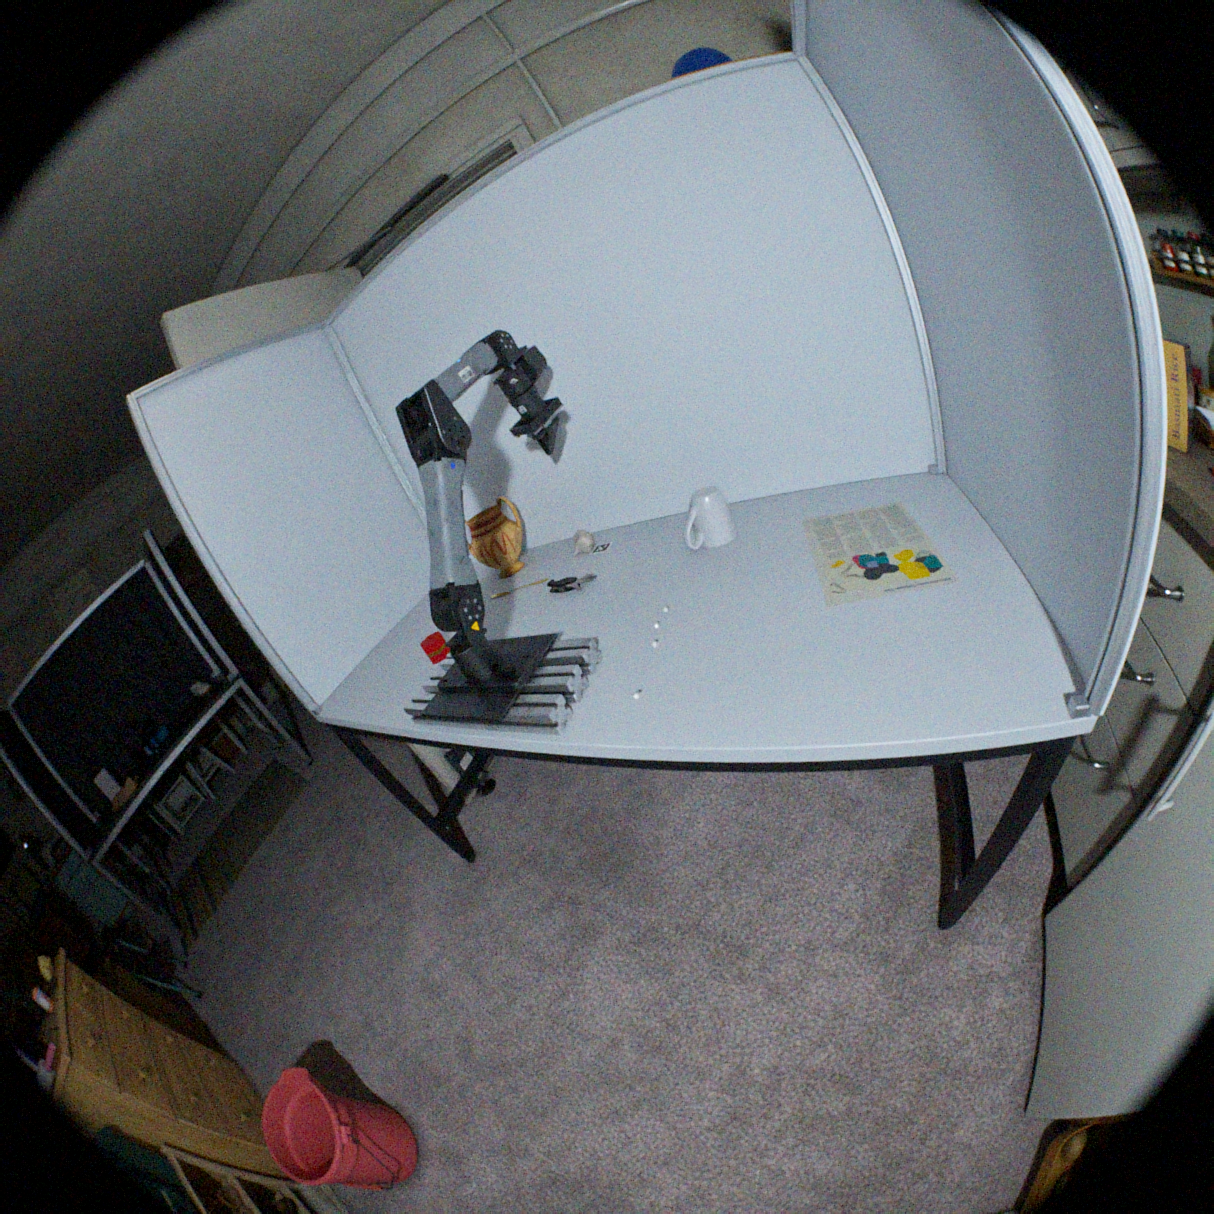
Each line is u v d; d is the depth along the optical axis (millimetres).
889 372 672
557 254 751
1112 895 256
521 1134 546
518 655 686
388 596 1241
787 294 662
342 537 1110
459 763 1502
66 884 1062
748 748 447
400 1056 769
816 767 442
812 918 811
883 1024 527
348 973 1047
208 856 1853
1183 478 168
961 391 511
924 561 550
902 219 420
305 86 435
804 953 750
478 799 1583
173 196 507
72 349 673
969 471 581
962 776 709
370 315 965
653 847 1161
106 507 2073
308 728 2736
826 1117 408
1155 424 103
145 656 1869
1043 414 282
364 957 1096
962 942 571
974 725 329
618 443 1005
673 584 792
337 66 417
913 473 773
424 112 723
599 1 342
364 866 1466
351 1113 476
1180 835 139
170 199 508
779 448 872
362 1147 394
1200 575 159
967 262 303
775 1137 412
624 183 606
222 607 3178
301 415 980
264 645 878
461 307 893
